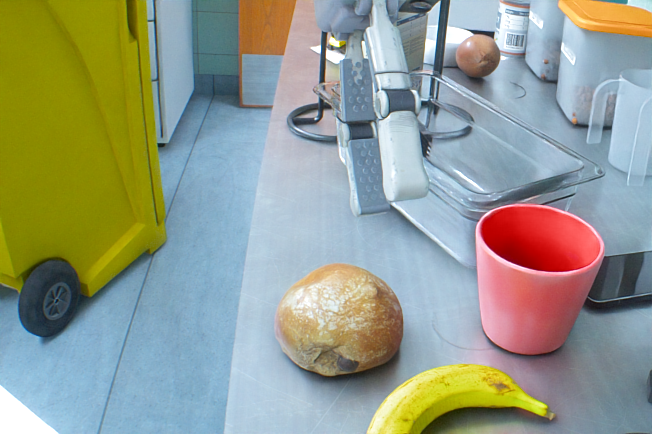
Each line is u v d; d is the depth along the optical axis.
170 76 2.443
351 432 0.452
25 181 1.357
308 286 0.499
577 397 0.532
